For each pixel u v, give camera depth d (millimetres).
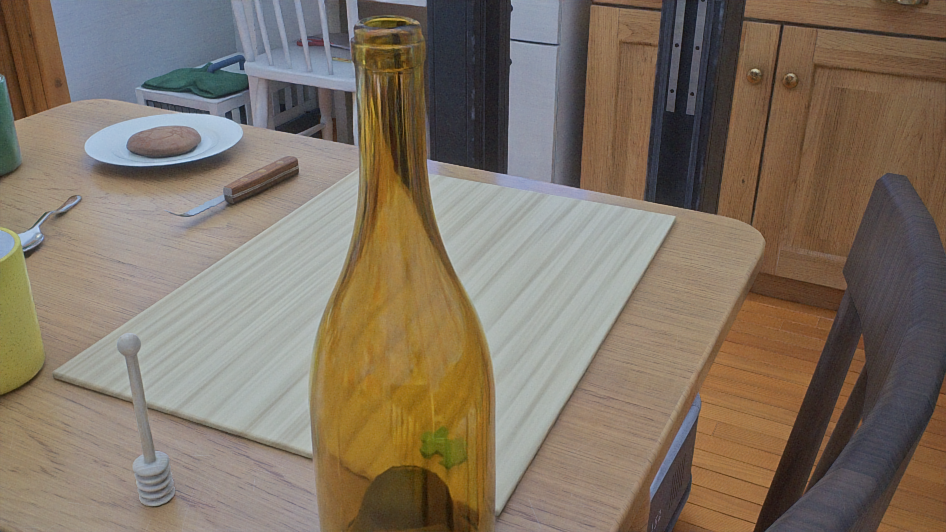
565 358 661
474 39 1322
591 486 550
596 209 892
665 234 845
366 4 2931
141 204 916
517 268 784
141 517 526
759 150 2081
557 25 2130
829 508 345
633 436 592
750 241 844
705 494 1640
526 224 862
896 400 405
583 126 2257
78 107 1187
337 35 2755
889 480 368
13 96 2594
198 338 684
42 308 735
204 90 2737
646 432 596
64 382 644
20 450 579
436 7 1328
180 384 632
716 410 1860
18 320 620
